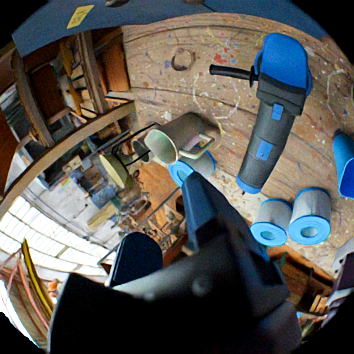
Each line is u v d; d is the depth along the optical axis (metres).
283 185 0.241
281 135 0.112
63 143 0.356
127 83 0.513
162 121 0.405
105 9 0.055
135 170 3.148
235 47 0.135
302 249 0.262
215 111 0.264
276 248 1.506
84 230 3.537
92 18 0.067
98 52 0.488
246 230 0.052
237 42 0.125
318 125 0.115
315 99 0.095
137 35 0.214
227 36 0.126
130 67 0.321
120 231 5.211
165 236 1.812
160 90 0.324
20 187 0.262
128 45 0.255
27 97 0.180
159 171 2.693
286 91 0.075
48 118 0.613
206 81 0.227
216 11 0.084
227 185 0.386
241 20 0.082
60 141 0.352
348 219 0.091
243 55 0.139
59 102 0.652
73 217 3.003
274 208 0.258
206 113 0.283
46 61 0.350
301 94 0.065
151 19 0.137
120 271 0.071
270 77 0.081
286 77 0.070
